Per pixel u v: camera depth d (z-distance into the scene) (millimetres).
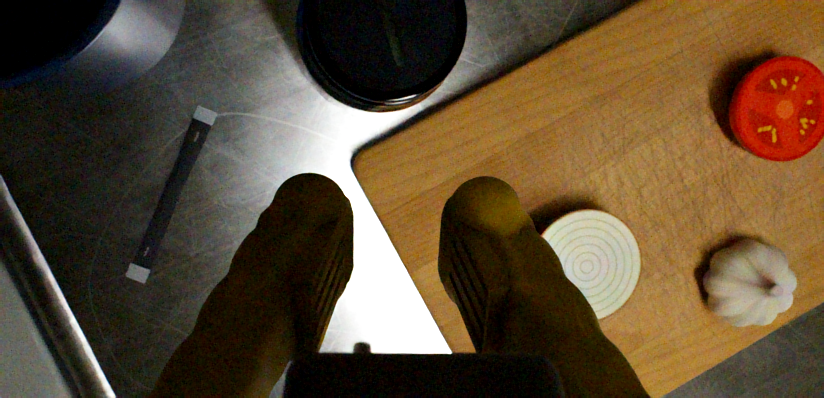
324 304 167
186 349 136
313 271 158
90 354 447
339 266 181
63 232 436
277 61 445
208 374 131
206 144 444
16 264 433
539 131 457
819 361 534
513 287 157
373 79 325
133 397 455
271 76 445
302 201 174
